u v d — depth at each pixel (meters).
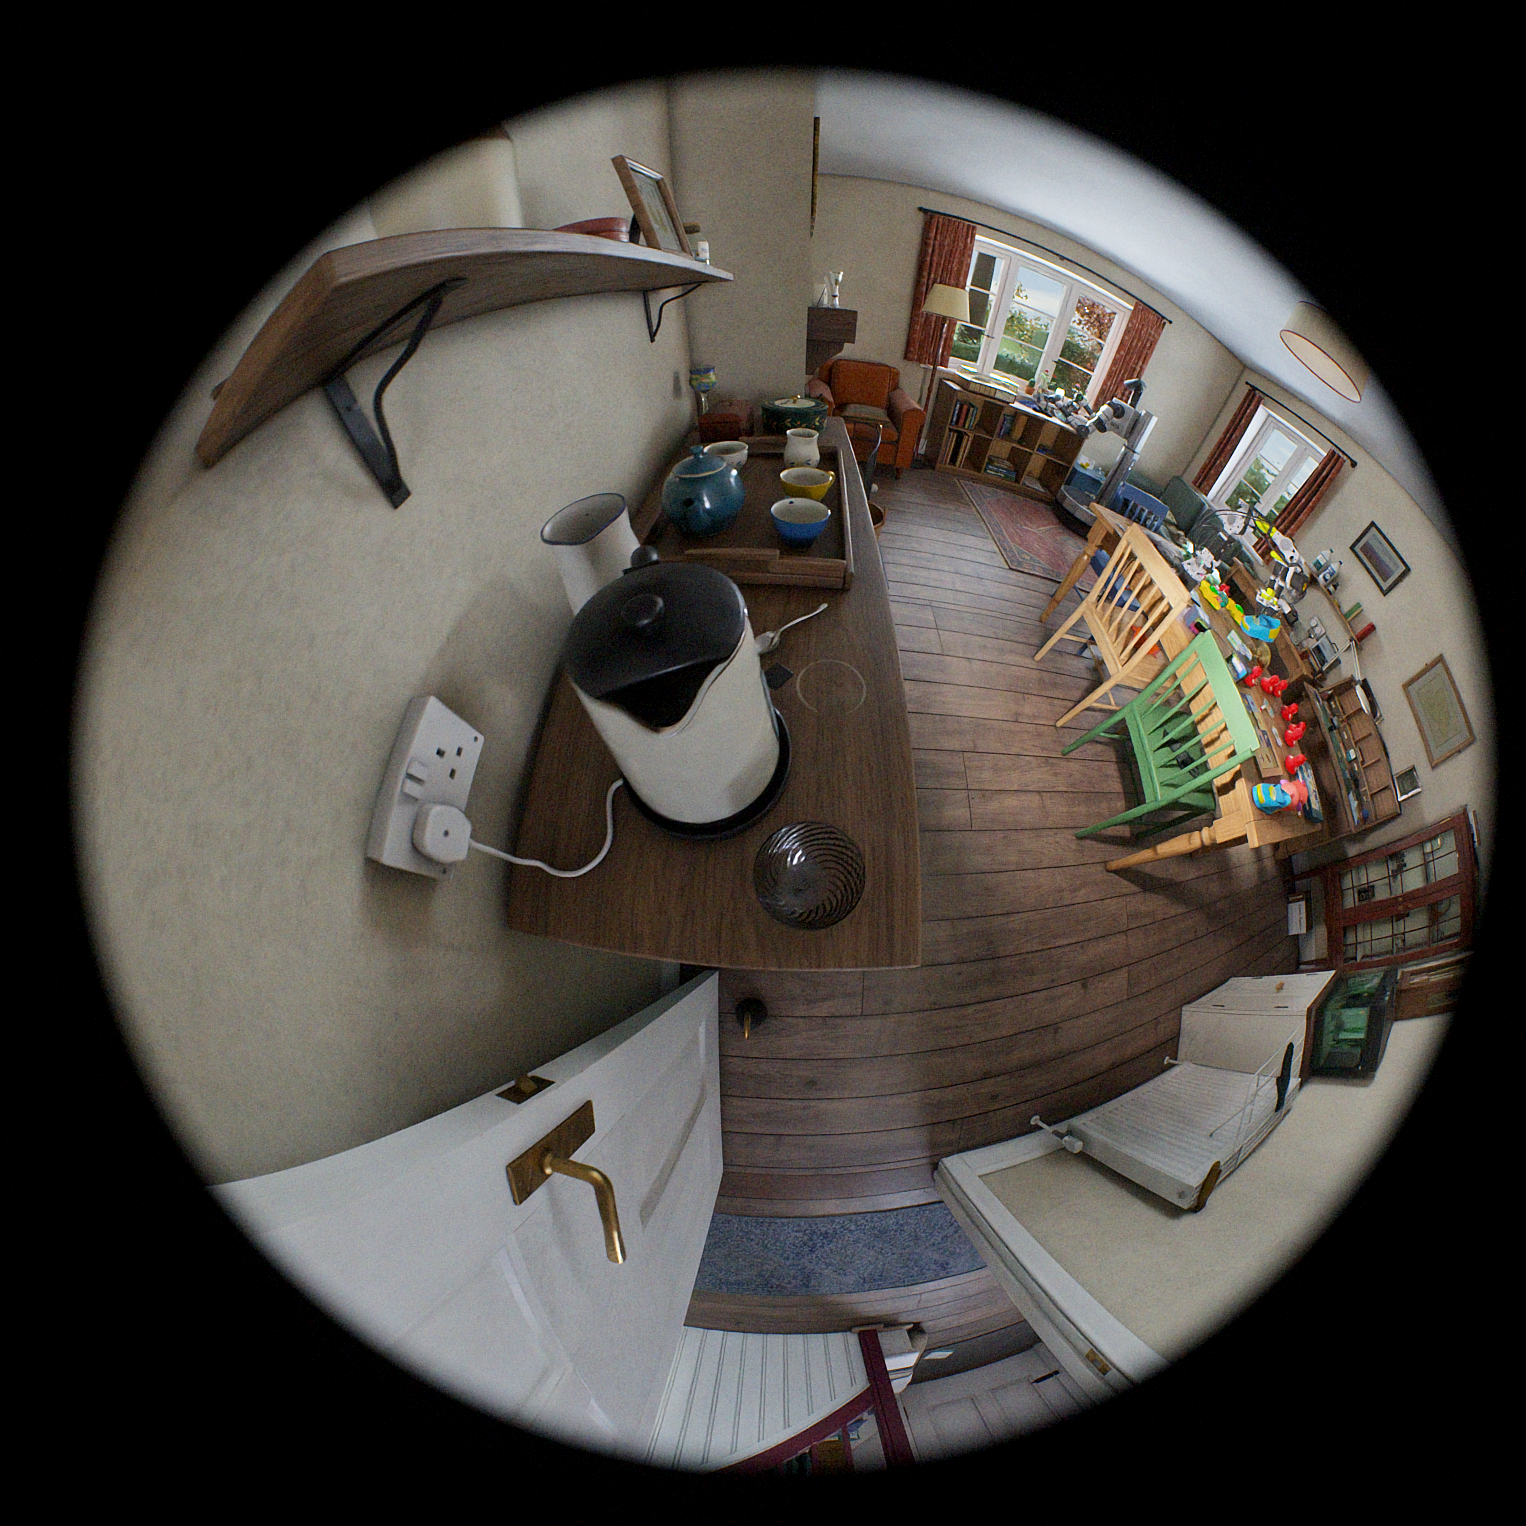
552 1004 0.438
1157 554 0.706
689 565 0.234
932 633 1.614
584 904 0.358
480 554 0.283
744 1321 0.420
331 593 0.126
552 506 0.385
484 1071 0.260
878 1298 0.484
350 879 0.162
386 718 0.205
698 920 0.356
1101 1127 0.597
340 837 0.157
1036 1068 0.927
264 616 0.074
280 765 0.104
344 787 0.163
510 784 0.397
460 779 0.276
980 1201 0.534
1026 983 1.063
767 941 0.350
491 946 0.333
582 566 0.320
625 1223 0.218
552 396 0.286
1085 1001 1.010
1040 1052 0.952
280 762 0.104
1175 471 1.664
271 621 0.081
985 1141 0.824
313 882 0.126
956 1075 0.950
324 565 0.112
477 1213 0.074
